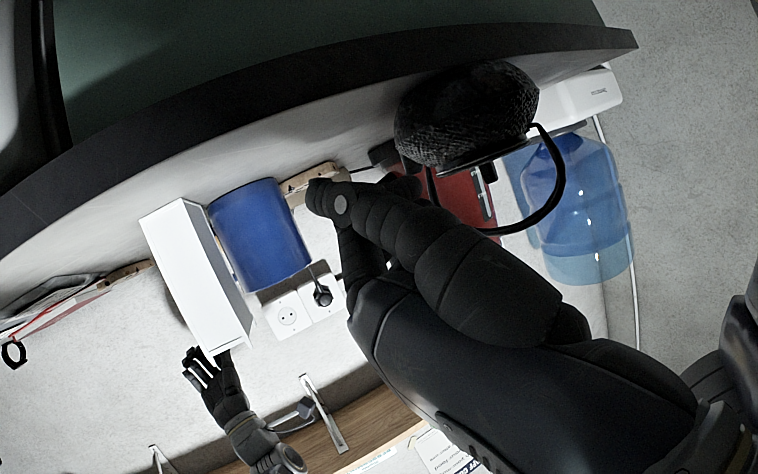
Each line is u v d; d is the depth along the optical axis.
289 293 0.649
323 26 0.182
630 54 0.615
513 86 0.165
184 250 0.210
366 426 0.625
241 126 0.139
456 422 0.070
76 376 0.524
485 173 0.225
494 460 0.062
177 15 0.151
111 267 0.330
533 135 0.611
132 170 0.123
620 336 1.055
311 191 0.128
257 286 0.292
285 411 0.689
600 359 0.052
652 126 0.662
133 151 0.122
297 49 0.177
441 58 0.174
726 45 0.340
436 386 0.073
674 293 0.769
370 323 0.091
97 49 0.135
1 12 0.097
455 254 0.079
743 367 0.084
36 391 0.479
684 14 0.402
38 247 0.120
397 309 0.086
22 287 0.159
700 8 0.351
